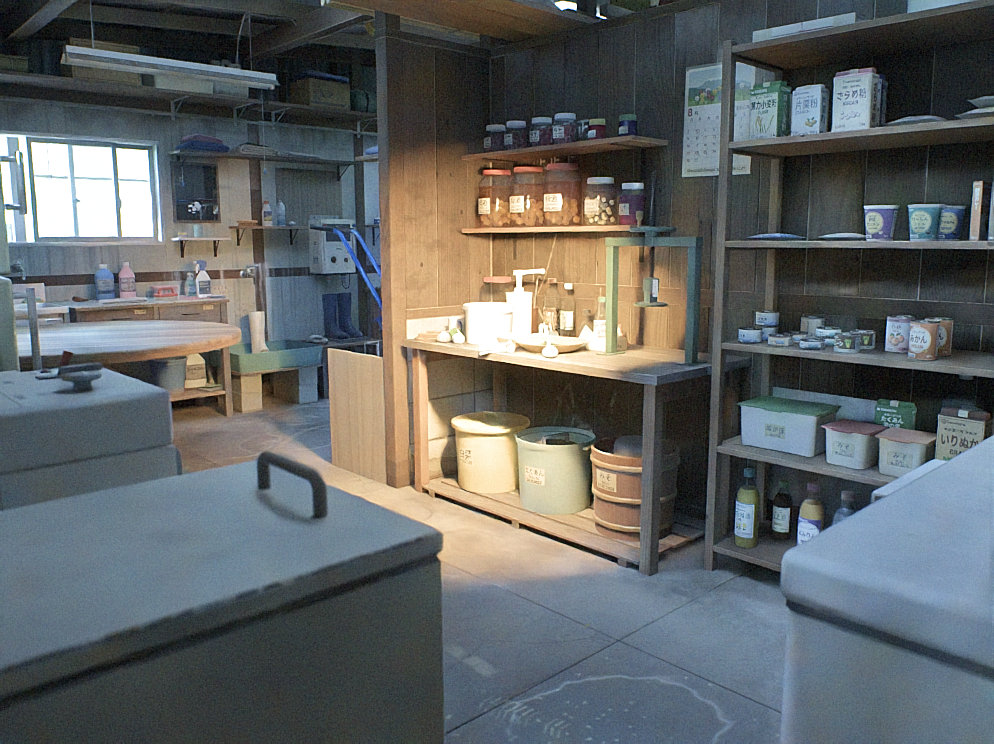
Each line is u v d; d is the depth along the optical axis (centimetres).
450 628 241.8
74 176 509.4
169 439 89.9
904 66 252.6
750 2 288.2
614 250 306.9
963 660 71.7
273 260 603.9
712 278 312.6
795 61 266.6
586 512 333.2
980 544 84.4
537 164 374.1
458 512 345.9
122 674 46.7
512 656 225.2
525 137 362.0
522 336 335.0
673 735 188.3
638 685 209.9
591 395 365.1
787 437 263.7
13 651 44.0
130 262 532.7
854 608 78.2
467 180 387.8
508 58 380.3
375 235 664.2
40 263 495.5
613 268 307.6
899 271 260.9
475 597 263.0
